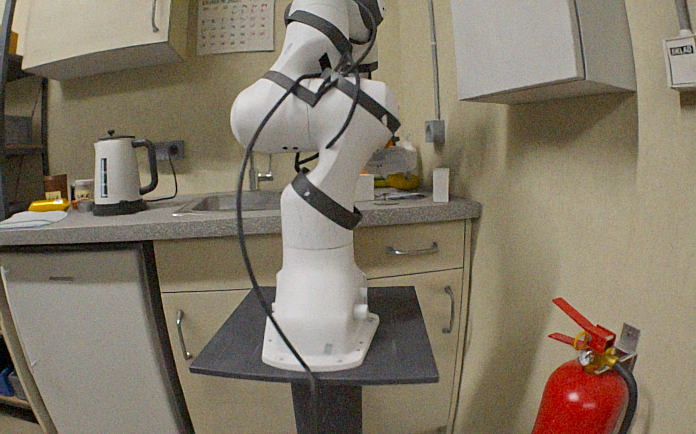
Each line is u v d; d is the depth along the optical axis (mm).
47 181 1085
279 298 539
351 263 583
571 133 624
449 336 1059
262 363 494
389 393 1049
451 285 1035
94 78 1255
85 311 845
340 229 563
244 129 544
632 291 482
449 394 1095
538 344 736
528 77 527
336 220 555
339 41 582
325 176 538
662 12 358
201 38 1319
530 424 728
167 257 876
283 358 497
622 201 509
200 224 844
